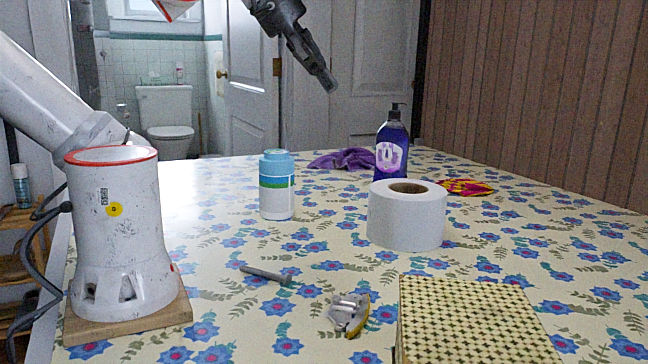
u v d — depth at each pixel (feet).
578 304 2.317
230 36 9.235
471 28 5.147
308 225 3.290
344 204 3.751
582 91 4.022
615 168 3.823
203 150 14.782
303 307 2.245
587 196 4.078
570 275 2.620
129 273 1.998
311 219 3.407
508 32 4.687
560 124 4.252
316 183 4.322
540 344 1.402
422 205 2.790
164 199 3.786
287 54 7.061
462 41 5.296
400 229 2.847
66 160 1.887
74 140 2.215
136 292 2.009
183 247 2.888
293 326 2.090
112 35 12.860
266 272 2.510
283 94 7.292
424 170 4.871
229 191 4.030
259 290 2.394
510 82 4.729
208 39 13.231
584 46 3.963
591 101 3.956
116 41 12.951
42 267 5.452
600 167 3.941
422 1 5.732
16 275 5.403
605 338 2.041
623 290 2.462
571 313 2.235
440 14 5.589
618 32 3.689
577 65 4.040
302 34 2.360
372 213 2.980
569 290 2.453
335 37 7.149
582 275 2.623
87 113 2.294
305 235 3.113
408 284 1.750
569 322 2.159
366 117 7.758
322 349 1.933
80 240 1.970
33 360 1.841
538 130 4.478
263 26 2.346
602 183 3.939
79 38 12.572
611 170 3.856
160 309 2.093
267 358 1.870
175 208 3.581
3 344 5.751
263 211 3.382
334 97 7.420
